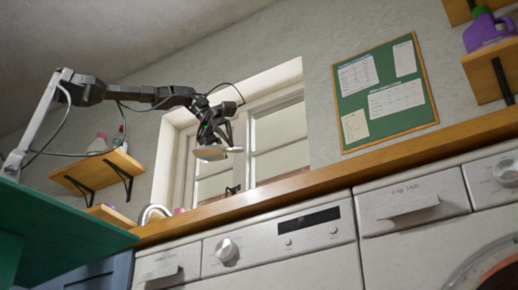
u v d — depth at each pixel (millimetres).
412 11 2064
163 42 2828
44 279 1248
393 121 1826
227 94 2499
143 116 2722
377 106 1897
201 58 2707
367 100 1939
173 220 1279
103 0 2600
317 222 1078
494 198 905
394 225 982
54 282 1440
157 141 2542
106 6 2631
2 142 3483
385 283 937
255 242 1140
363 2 2248
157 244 1339
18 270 1203
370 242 995
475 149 997
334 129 1969
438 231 934
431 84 1833
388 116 1849
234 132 2523
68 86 1304
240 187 2272
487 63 1527
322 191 1124
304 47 2307
